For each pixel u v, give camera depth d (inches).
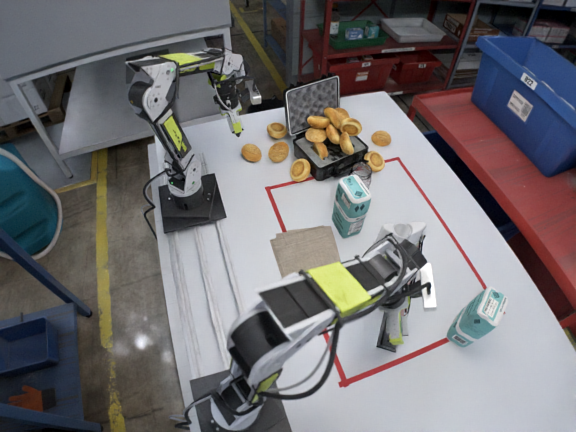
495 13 106.33
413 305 33.66
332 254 36.52
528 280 35.22
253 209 40.61
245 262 36.38
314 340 31.54
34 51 56.80
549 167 42.87
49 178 85.59
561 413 26.26
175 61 26.12
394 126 50.59
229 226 39.10
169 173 35.03
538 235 37.06
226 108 36.93
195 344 30.26
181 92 93.51
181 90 94.13
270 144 47.43
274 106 93.65
